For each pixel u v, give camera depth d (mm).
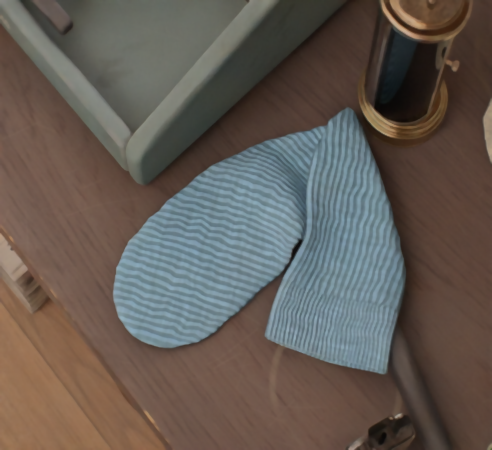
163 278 557
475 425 532
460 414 535
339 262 561
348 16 636
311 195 557
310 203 555
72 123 601
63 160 591
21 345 1331
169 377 540
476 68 622
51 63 576
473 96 614
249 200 569
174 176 588
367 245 560
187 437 527
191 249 564
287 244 550
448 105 611
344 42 628
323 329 547
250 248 565
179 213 573
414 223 579
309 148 592
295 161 587
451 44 535
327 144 569
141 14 607
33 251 567
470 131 604
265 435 528
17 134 597
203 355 545
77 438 1283
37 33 583
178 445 525
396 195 586
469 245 574
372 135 601
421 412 521
